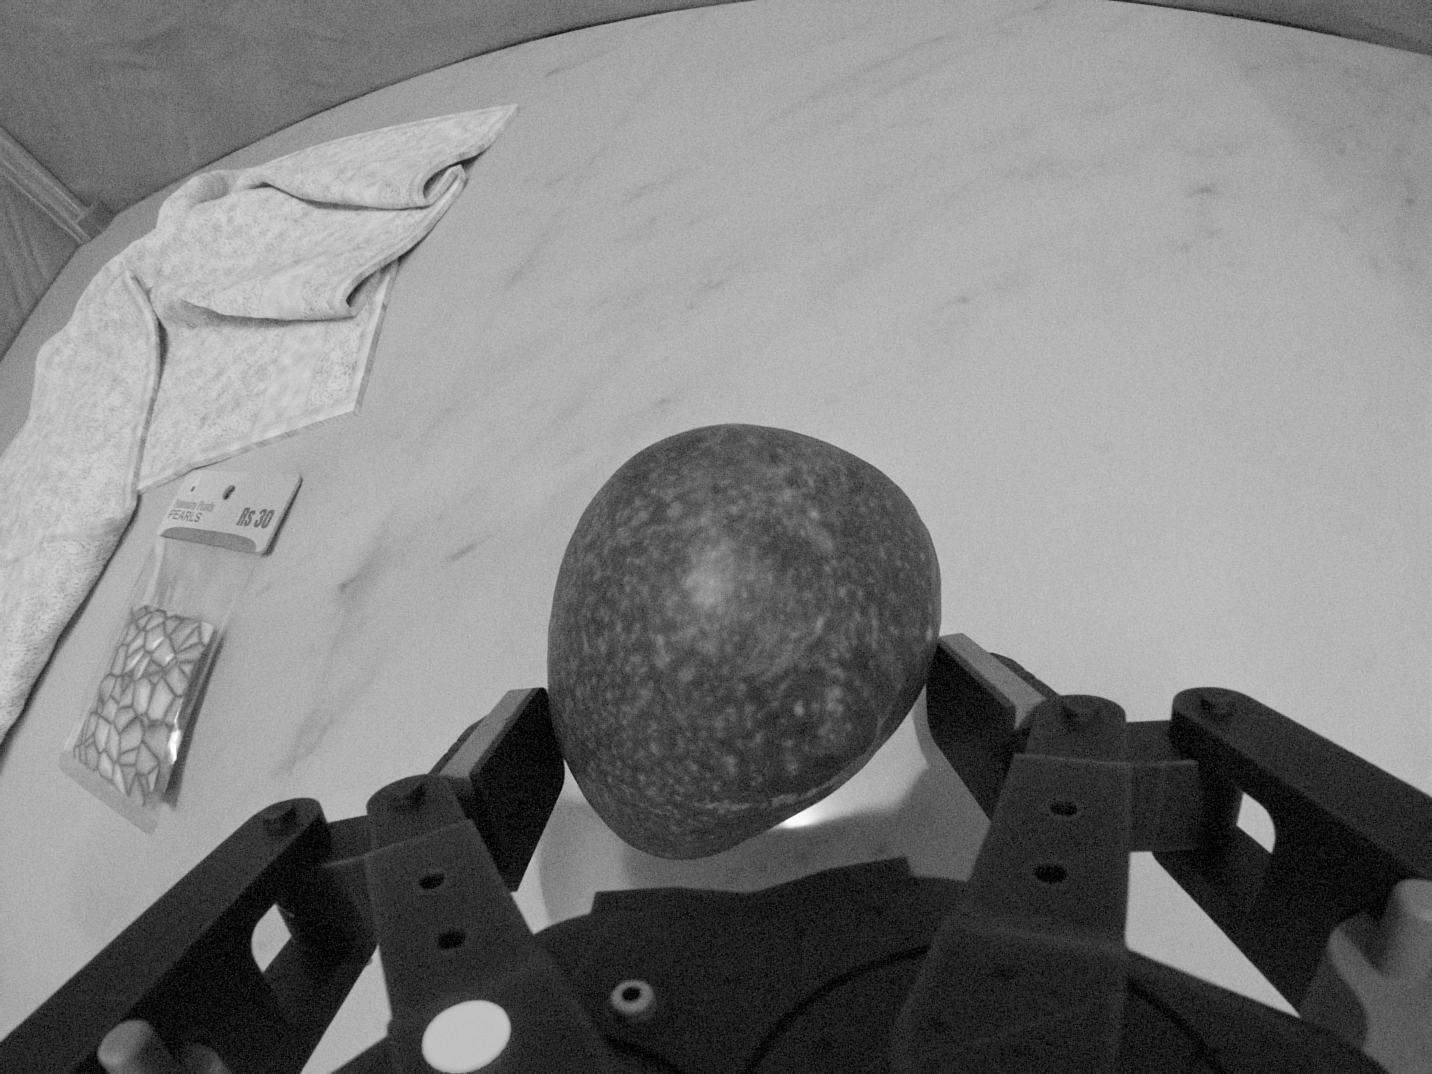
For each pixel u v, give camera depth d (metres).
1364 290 0.170
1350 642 0.129
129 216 0.448
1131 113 0.229
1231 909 0.054
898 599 0.090
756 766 0.089
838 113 0.253
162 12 0.292
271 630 0.195
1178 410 0.166
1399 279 0.169
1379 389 0.154
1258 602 0.140
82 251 0.456
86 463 0.244
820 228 0.221
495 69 0.351
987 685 0.088
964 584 0.159
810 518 0.089
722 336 0.206
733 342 0.204
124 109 0.359
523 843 0.093
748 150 0.250
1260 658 0.135
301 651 0.189
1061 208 0.207
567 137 0.284
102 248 0.433
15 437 0.315
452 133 0.308
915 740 0.147
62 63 0.306
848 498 0.092
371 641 0.185
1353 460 0.148
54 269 0.446
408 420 0.219
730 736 0.086
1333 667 0.128
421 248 0.266
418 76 0.381
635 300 0.221
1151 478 0.160
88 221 0.440
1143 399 0.170
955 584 0.160
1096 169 0.215
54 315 0.401
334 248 0.263
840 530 0.089
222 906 0.050
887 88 0.258
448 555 0.192
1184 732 0.065
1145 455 0.163
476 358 0.225
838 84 0.265
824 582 0.086
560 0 0.338
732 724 0.085
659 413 0.198
